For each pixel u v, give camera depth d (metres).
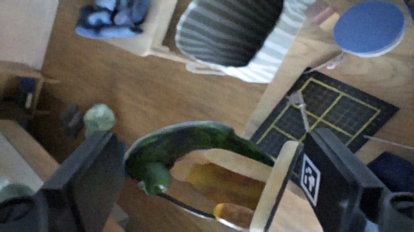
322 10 0.332
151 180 0.109
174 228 1.604
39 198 0.074
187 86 1.554
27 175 1.758
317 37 0.412
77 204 0.079
